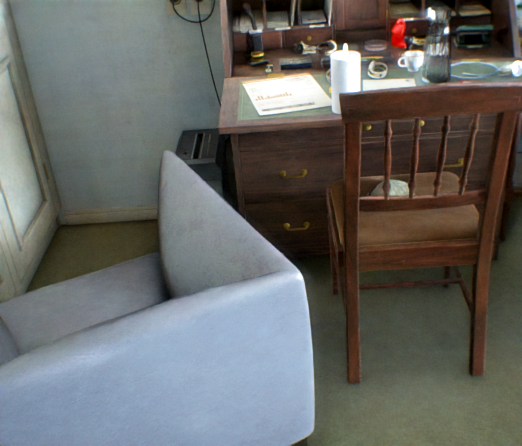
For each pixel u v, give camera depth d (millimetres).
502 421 1796
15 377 1041
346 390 1943
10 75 2397
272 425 1346
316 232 2377
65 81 2593
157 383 1159
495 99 1496
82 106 2645
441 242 1807
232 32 2279
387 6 2234
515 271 2374
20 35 2501
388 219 1864
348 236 1767
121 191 2841
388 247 1806
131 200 2863
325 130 2178
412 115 1507
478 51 2125
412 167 1615
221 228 1400
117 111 2656
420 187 2012
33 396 1058
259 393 1285
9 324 1554
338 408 1886
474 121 1532
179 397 1193
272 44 2300
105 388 1113
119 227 2863
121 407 1143
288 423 1369
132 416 1162
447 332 2125
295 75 2051
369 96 1493
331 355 2076
